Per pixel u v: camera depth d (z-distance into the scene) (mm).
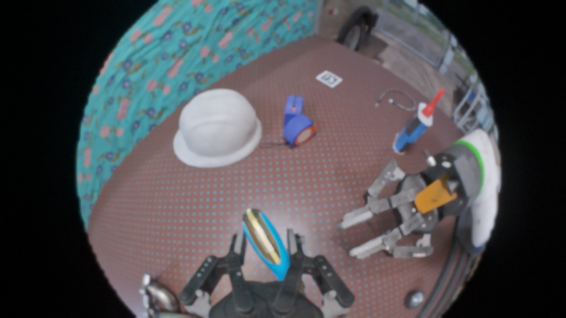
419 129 452
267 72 708
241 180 487
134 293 290
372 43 2691
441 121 695
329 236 436
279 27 712
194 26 412
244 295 108
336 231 443
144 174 468
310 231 440
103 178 416
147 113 488
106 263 297
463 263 380
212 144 443
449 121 711
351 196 488
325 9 961
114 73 272
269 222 194
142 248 369
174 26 352
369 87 722
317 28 884
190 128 417
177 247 389
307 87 677
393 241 173
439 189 153
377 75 783
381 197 492
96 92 228
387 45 2796
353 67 788
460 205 169
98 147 347
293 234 188
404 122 645
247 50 682
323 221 453
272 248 179
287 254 188
